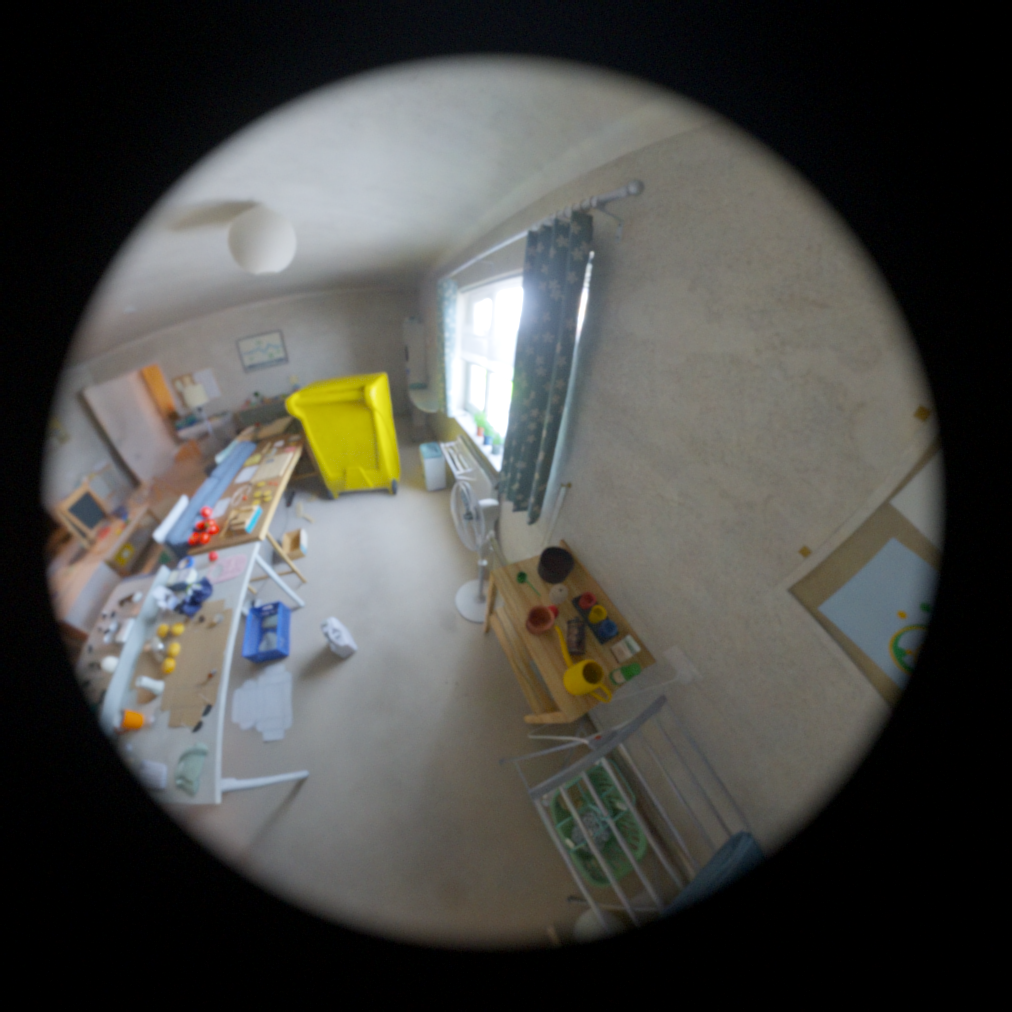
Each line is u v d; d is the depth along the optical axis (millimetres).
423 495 2726
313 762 801
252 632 1285
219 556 992
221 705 495
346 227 924
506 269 1031
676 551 619
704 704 517
